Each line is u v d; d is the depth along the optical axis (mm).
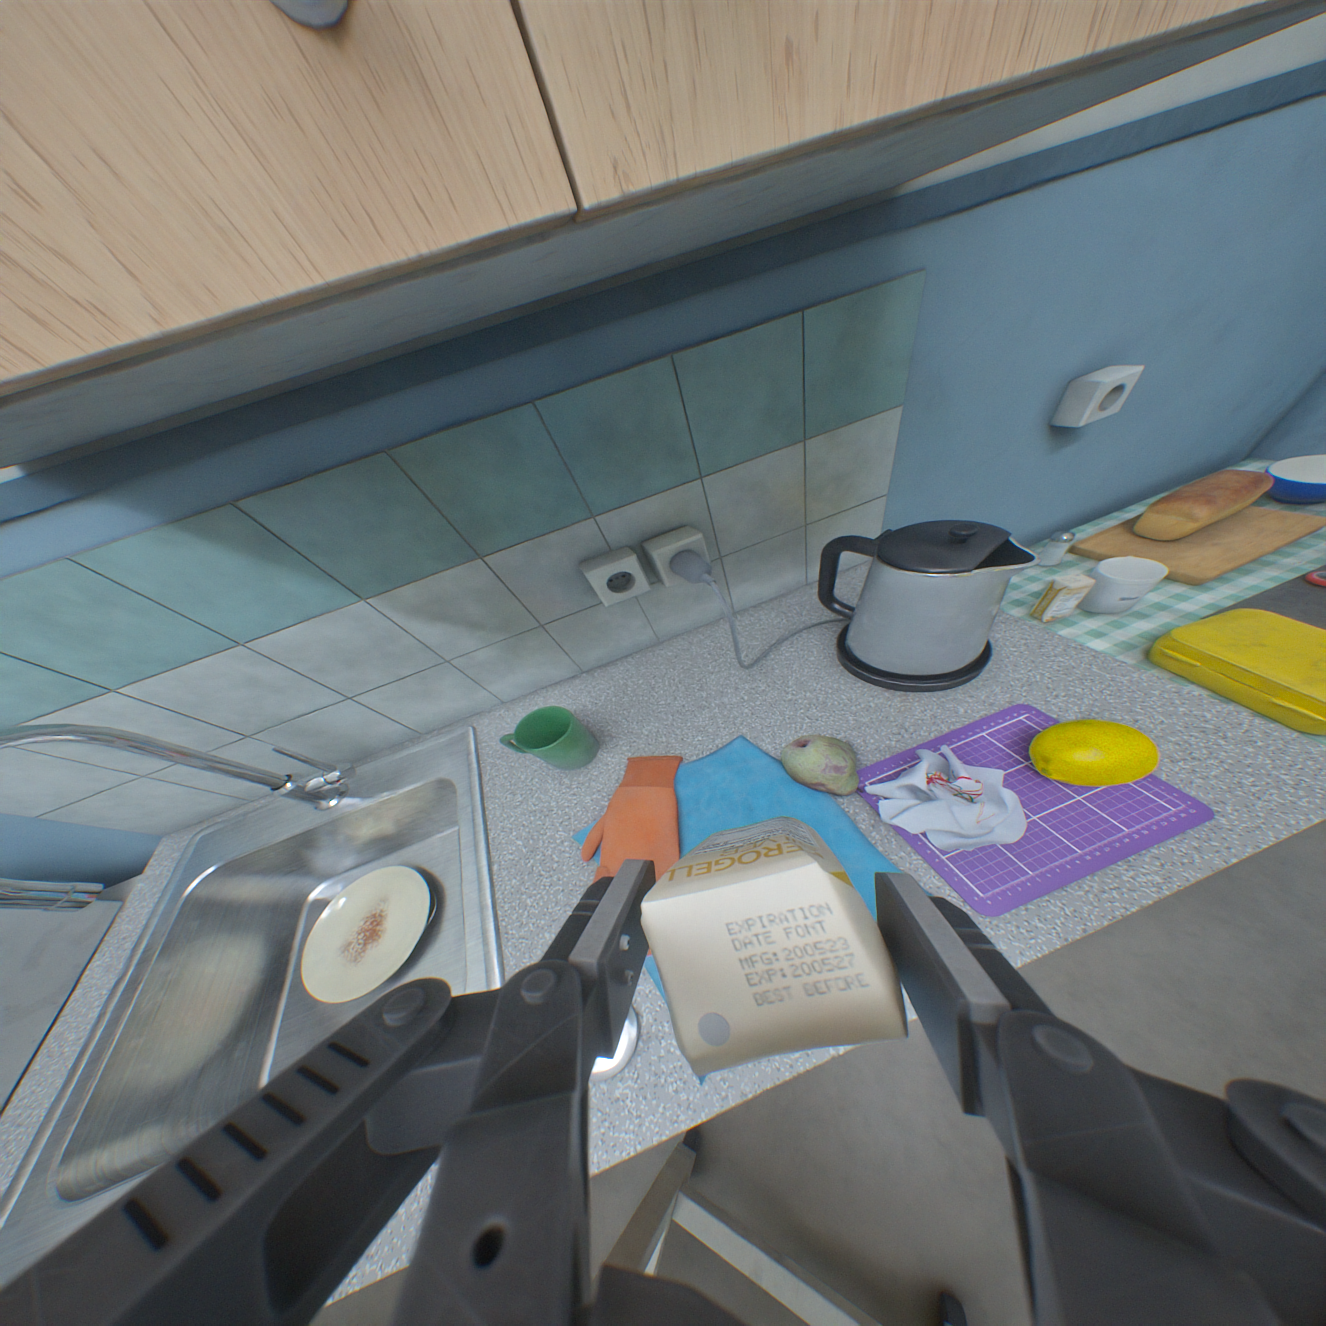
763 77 121
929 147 209
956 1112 760
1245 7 147
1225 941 837
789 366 443
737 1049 70
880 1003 68
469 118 109
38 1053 443
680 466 485
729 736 532
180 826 647
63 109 91
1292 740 378
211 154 101
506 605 547
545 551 507
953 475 660
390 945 583
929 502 688
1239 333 642
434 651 565
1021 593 775
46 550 350
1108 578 646
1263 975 792
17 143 92
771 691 571
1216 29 162
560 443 422
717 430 468
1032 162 382
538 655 637
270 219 110
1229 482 705
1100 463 770
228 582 413
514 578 521
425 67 102
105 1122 399
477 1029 60
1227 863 327
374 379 338
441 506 428
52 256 103
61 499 328
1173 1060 745
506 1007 59
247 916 597
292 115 100
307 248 116
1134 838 350
